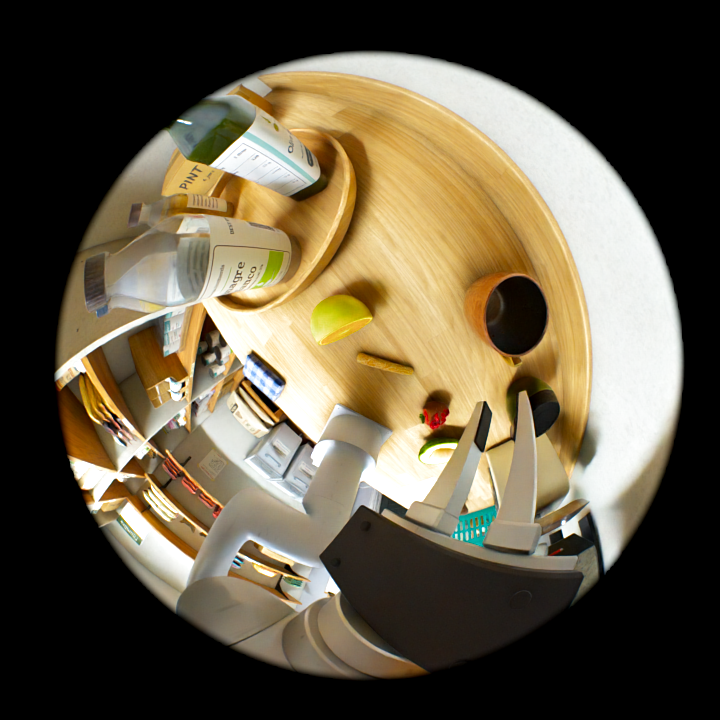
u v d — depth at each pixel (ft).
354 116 0.291
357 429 1.030
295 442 5.579
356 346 0.937
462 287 0.696
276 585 2.218
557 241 0.285
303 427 1.345
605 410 0.326
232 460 4.460
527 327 0.528
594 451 0.413
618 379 0.219
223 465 4.081
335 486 0.745
